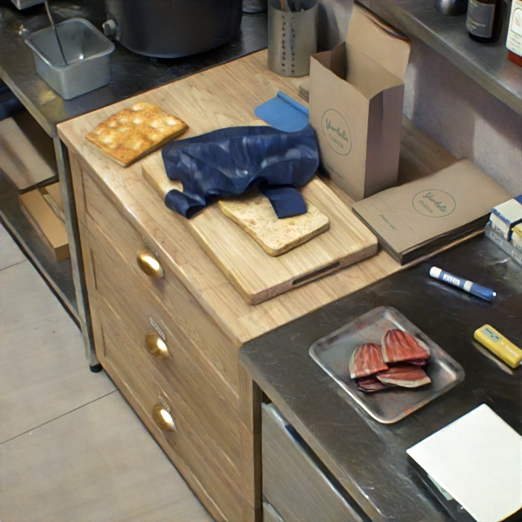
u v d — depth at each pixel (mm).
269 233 2530
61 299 3710
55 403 3424
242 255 2517
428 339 2377
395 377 2291
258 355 2370
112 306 3133
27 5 3204
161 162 2731
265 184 2599
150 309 2865
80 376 3494
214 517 3038
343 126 2609
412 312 2451
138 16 2990
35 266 3813
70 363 3529
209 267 2544
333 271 2530
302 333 2411
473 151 2742
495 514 2087
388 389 2308
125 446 3317
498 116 2619
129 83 3003
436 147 2823
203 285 2507
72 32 3030
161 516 3157
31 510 3170
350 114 2572
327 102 2625
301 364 2354
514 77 2076
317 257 2512
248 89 2984
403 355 2304
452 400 2289
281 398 2297
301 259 2508
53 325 3635
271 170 2594
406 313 2449
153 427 3200
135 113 2879
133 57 3082
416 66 2809
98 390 3458
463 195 2656
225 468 2828
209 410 2792
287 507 2548
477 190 2668
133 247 2823
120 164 2772
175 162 2693
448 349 2380
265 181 2615
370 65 2606
